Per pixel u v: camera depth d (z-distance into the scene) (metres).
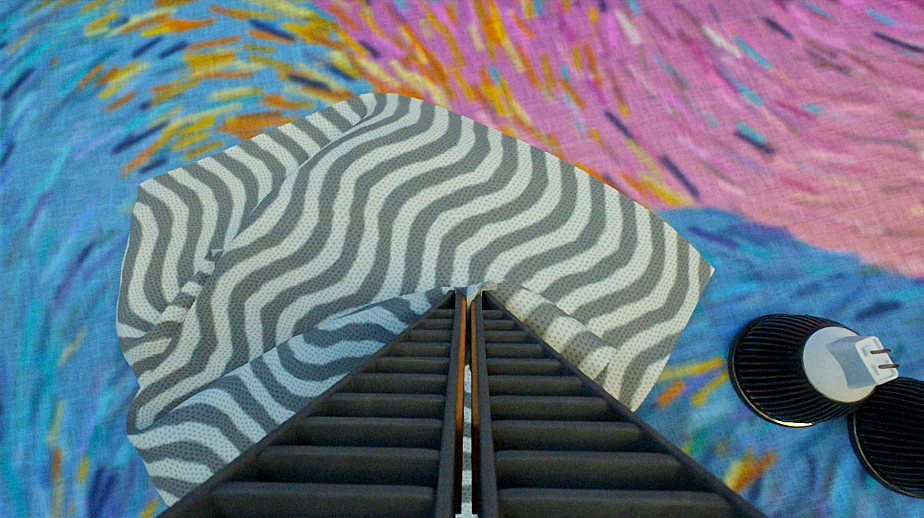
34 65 0.290
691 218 0.264
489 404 0.088
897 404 0.218
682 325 0.211
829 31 0.294
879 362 0.188
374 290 0.209
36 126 0.280
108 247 0.261
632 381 0.201
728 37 0.293
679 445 0.235
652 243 0.213
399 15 0.298
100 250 0.261
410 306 0.175
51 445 0.236
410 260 0.209
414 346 0.115
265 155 0.273
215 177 0.268
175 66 0.289
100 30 0.296
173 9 0.300
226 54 0.291
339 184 0.217
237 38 0.294
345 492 0.065
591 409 0.089
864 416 0.233
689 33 0.294
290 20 0.297
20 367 0.245
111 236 0.263
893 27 0.294
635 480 0.073
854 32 0.293
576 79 0.286
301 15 0.298
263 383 0.210
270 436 0.077
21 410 0.240
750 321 0.247
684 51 0.291
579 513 0.064
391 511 0.065
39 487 0.231
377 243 0.211
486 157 0.225
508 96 0.283
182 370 0.225
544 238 0.212
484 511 0.061
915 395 0.217
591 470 0.073
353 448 0.075
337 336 0.197
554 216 0.214
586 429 0.081
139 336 0.227
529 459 0.072
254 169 0.271
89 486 0.231
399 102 0.253
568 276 0.207
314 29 0.296
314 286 0.215
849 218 0.263
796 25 0.295
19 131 0.279
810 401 0.208
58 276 0.257
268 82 0.286
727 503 0.064
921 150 0.273
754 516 0.061
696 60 0.289
